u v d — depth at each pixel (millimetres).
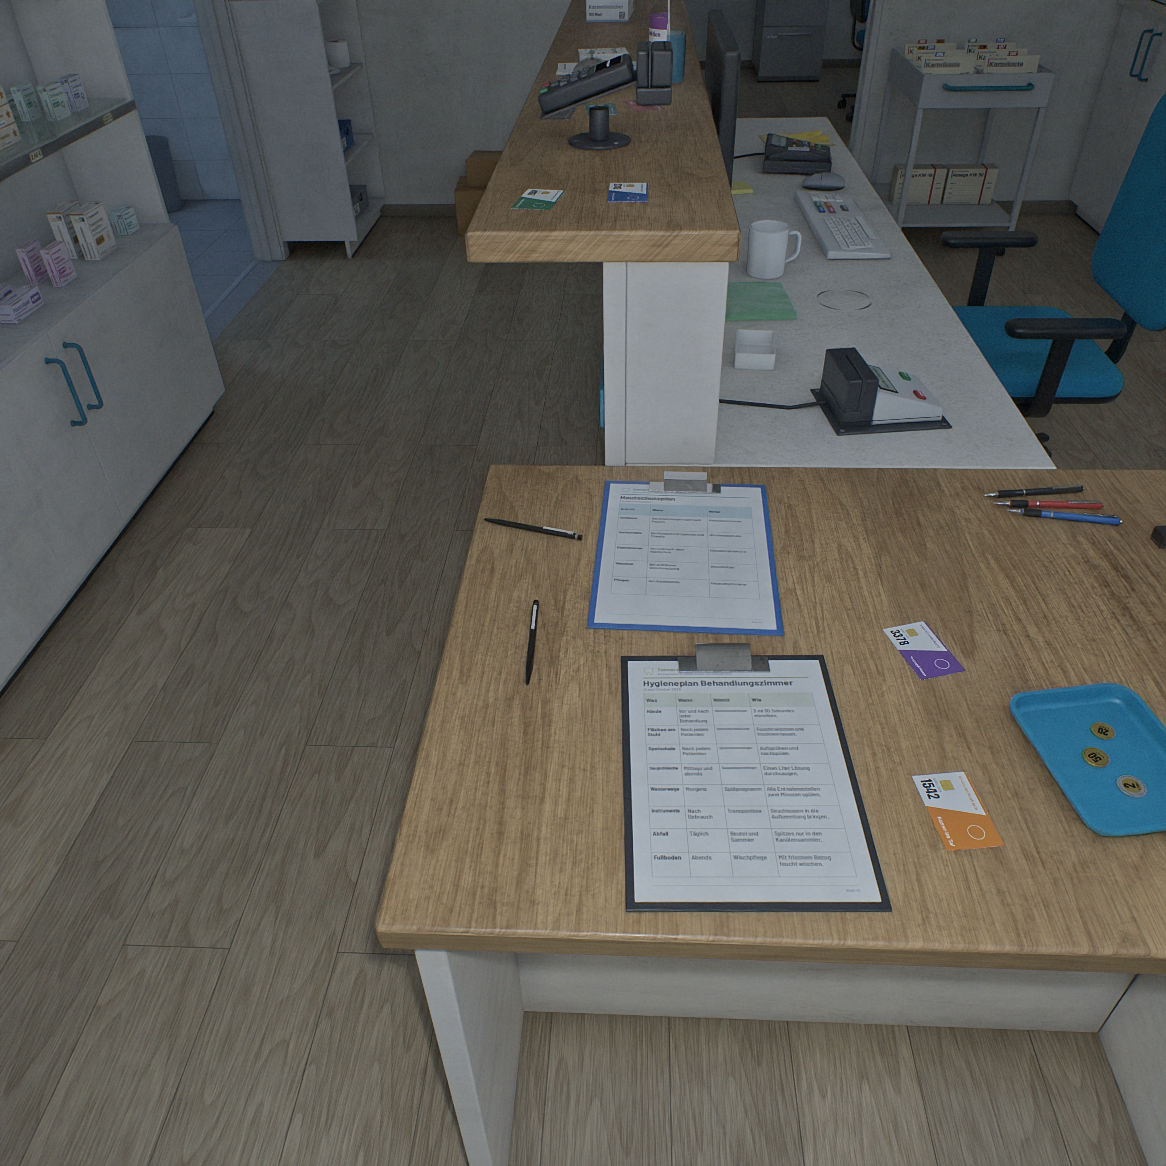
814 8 6657
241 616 2252
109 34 2374
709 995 1418
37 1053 1441
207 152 4787
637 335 1236
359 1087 1392
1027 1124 1334
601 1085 1387
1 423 1954
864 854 828
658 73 1380
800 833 846
